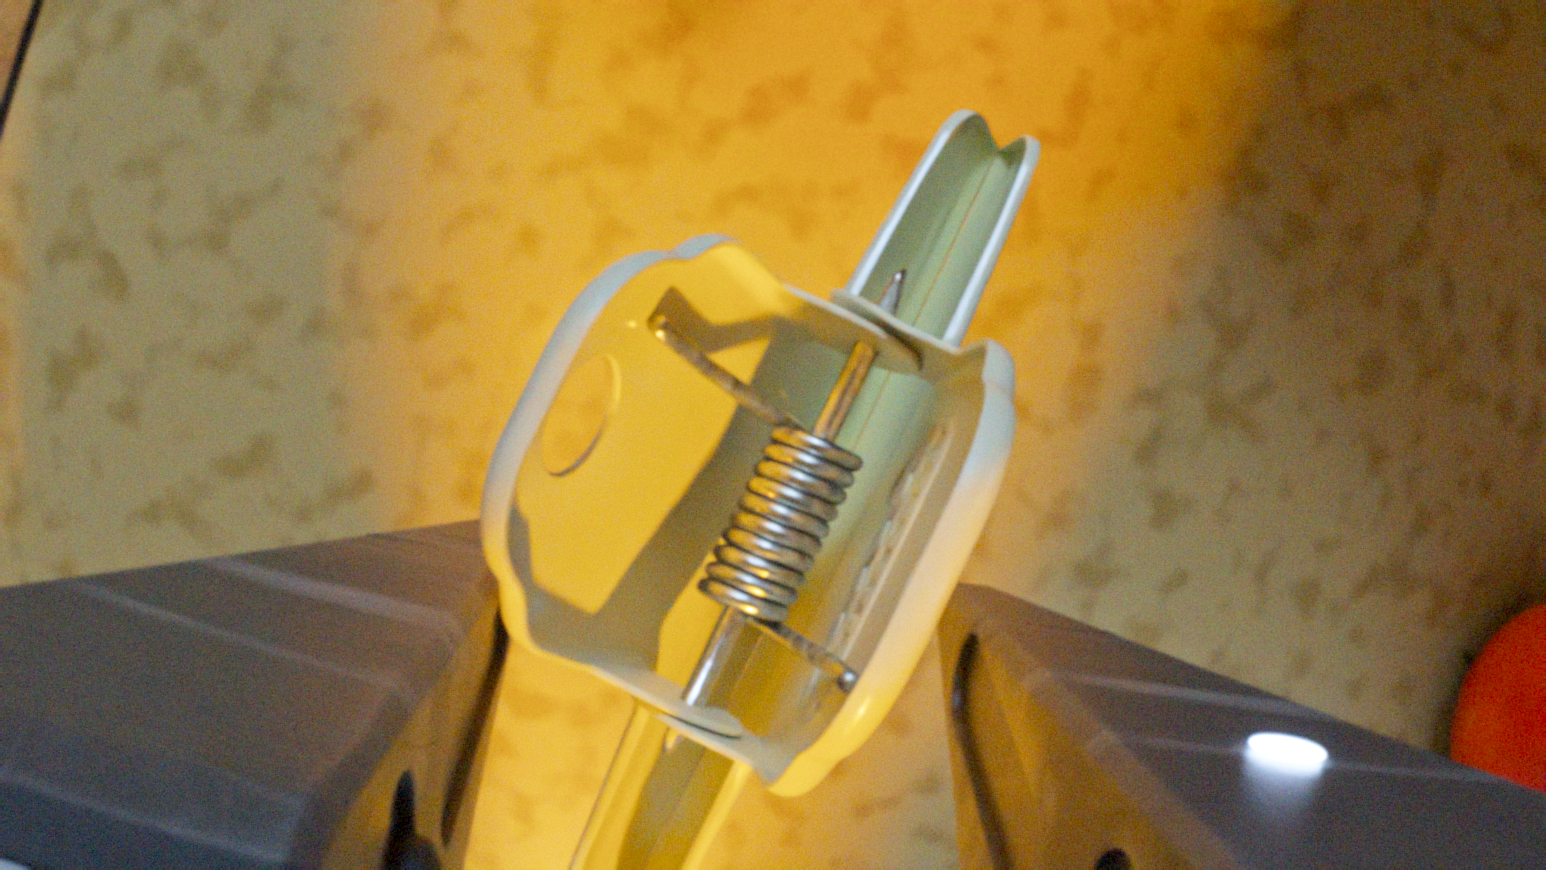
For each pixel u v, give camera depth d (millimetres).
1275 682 226
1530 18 205
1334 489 219
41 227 173
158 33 170
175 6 169
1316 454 216
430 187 183
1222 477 214
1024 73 193
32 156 170
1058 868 60
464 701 71
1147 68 196
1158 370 208
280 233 181
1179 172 201
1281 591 221
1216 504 215
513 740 205
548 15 180
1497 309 217
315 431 189
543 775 207
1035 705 69
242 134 176
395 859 50
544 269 189
